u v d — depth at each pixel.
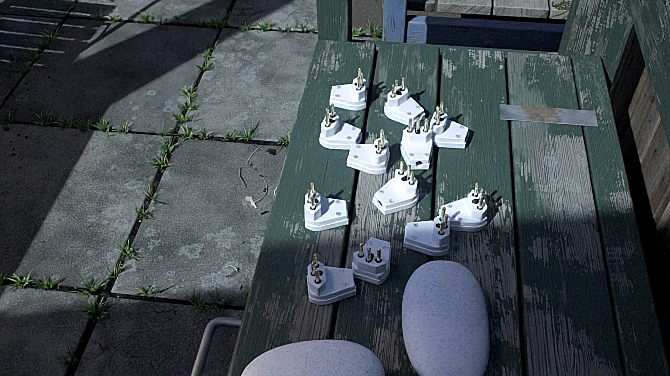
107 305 1.253
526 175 0.843
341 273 0.725
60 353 1.194
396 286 0.732
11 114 1.641
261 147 1.547
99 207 1.429
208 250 1.346
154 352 1.193
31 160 1.529
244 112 1.632
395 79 0.978
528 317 0.703
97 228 1.389
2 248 1.357
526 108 0.927
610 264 0.748
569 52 1.014
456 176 0.844
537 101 0.939
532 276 0.738
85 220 1.405
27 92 1.698
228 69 1.749
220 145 1.554
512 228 0.786
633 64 1.187
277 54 1.790
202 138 1.578
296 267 0.752
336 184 0.837
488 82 0.970
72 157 1.534
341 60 1.011
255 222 1.394
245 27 1.861
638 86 1.150
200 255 1.338
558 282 0.733
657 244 1.000
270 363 0.631
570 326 0.695
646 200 1.060
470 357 0.637
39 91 1.700
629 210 0.801
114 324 1.234
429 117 0.920
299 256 0.762
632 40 1.212
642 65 1.139
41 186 1.473
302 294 0.727
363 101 0.924
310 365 0.619
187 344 1.203
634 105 1.171
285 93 1.679
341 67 0.999
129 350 1.197
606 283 0.731
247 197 1.438
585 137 0.893
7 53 1.812
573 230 0.782
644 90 1.117
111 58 1.790
